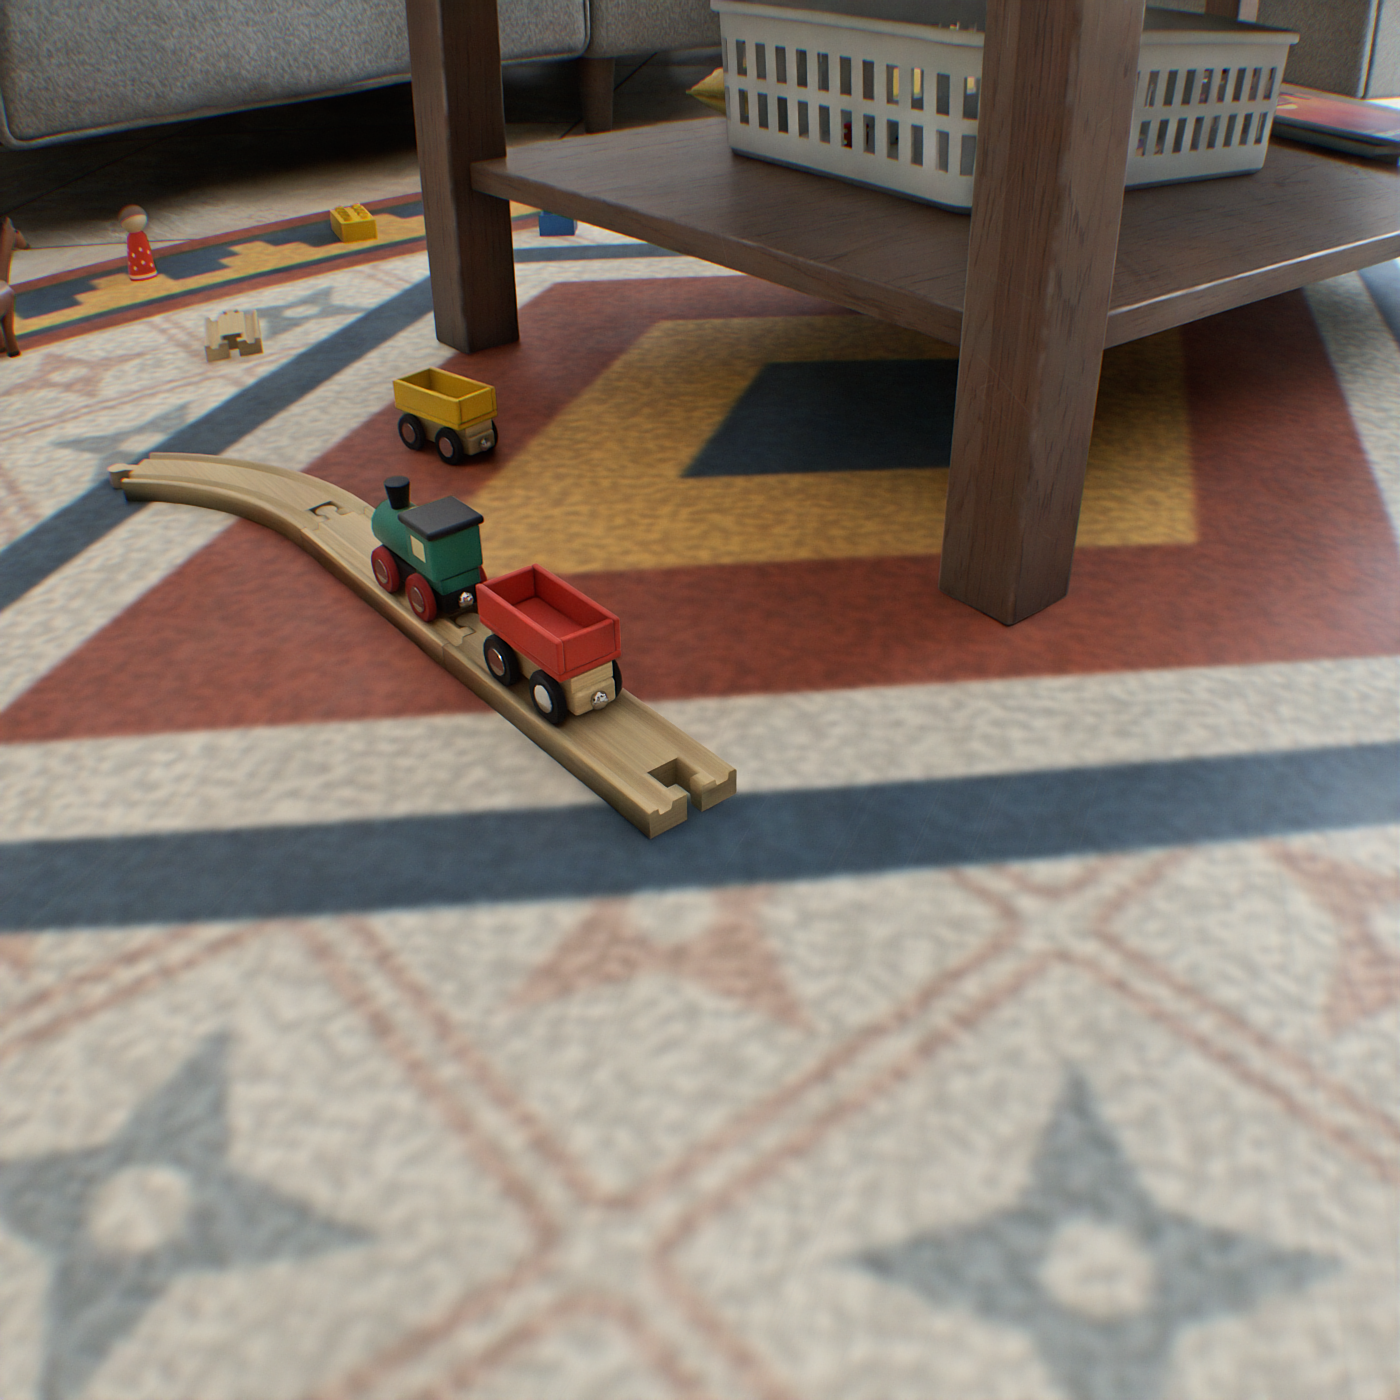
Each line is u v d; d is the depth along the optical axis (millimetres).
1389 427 795
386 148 1554
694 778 467
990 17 458
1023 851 452
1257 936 416
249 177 1438
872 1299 311
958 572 588
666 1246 324
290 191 1361
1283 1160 342
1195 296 591
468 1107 360
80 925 416
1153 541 650
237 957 406
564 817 467
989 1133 353
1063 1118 357
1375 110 1185
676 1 1521
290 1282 311
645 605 592
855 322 934
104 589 606
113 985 394
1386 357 915
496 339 882
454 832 459
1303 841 456
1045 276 488
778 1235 327
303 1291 310
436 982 400
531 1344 300
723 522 661
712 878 441
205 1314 302
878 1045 380
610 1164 345
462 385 725
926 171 693
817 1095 365
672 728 492
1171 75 876
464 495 688
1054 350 507
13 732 507
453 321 869
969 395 543
